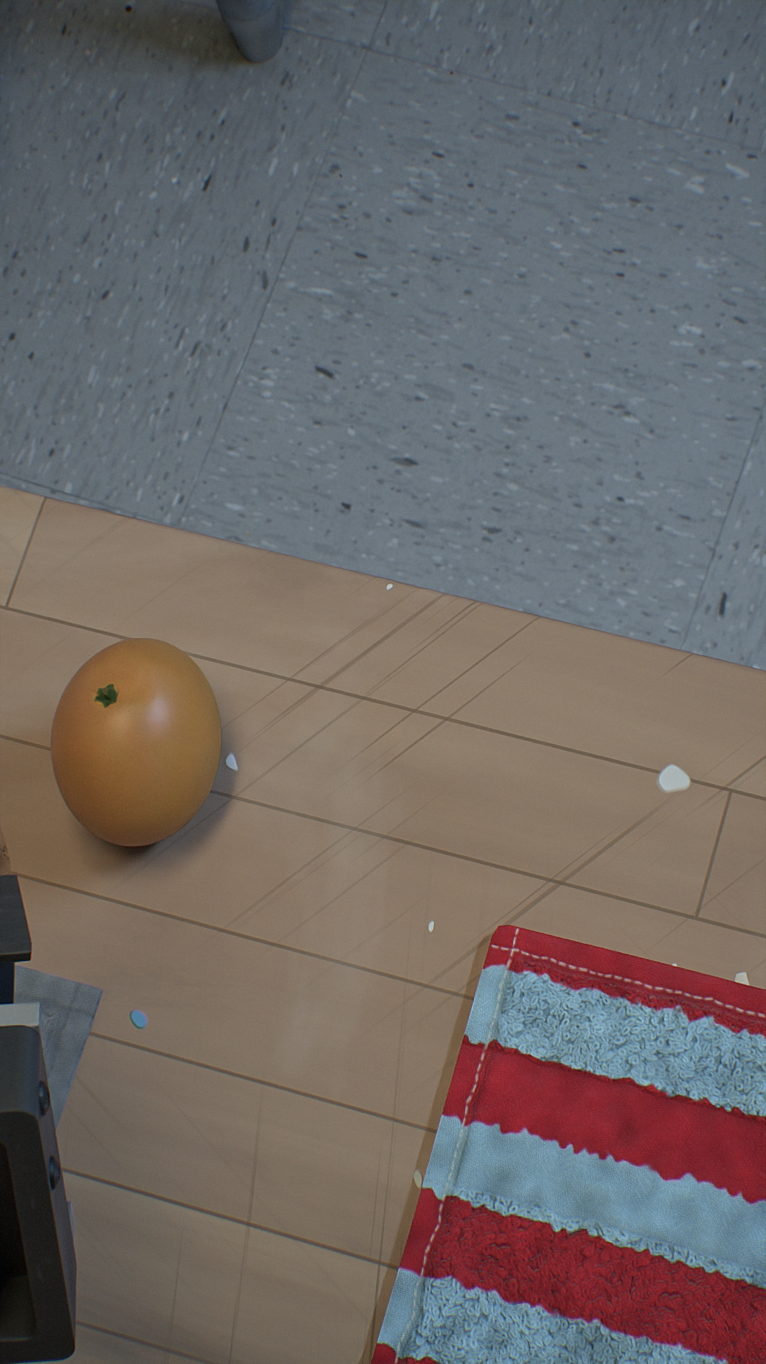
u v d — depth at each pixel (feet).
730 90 7.762
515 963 3.654
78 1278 3.607
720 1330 3.473
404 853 3.736
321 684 3.828
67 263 7.845
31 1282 2.588
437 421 7.549
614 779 3.733
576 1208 3.543
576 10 7.904
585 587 7.344
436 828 3.742
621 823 3.713
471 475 7.486
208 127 7.930
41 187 7.934
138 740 3.655
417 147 7.826
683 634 7.269
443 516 7.458
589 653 3.795
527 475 7.466
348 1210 3.593
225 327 7.719
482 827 3.735
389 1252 3.569
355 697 3.816
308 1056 3.664
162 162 7.912
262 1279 3.578
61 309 7.800
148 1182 3.636
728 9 7.845
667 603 7.301
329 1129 3.629
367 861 3.739
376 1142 3.616
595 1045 3.607
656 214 7.668
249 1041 3.680
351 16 7.989
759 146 7.696
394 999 3.674
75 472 7.634
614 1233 3.527
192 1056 3.683
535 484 7.455
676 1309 3.487
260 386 7.648
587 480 7.440
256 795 3.788
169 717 3.667
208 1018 3.697
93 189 7.911
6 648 3.903
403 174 7.804
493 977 3.652
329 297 7.709
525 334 7.600
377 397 7.594
